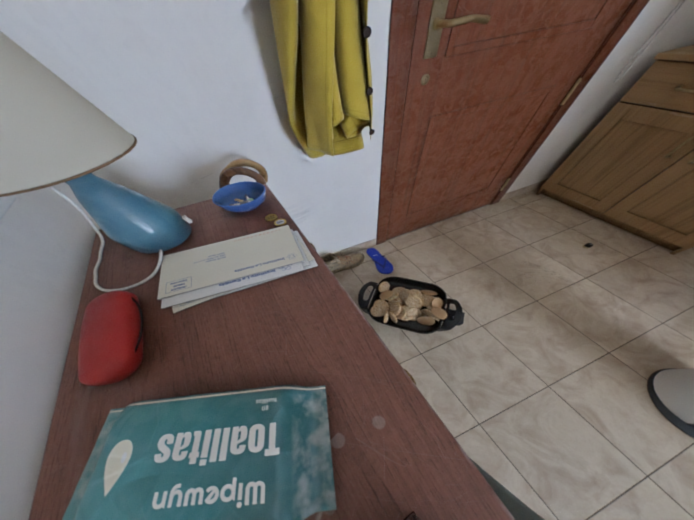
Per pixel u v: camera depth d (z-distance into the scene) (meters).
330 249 1.286
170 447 0.181
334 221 1.090
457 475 0.192
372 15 0.519
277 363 0.264
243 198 0.482
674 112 0.966
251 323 0.300
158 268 0.371
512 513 0.307
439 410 0.856
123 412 0.203
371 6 0.505
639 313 1.025
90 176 0.303
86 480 0.193
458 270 1.261
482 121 0.920
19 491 0.212
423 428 0.214
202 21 0.432
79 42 0.399
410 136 0.845
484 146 1.054
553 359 0.935
